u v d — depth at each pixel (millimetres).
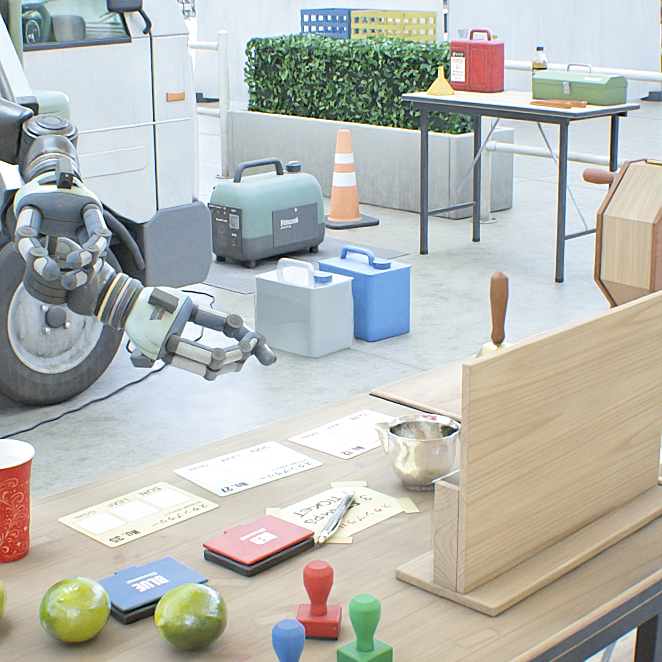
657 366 1372
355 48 6833
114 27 4147
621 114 5276
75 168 1342
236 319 1468
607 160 5787
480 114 5297
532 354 1191
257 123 7367
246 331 1464
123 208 3885
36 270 1212
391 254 5716
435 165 6463
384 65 6711
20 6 1765
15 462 1311
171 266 4050
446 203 6463
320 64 7050
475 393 1137
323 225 5722
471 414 1139
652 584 1235
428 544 1321
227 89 7621
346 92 6928
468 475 1154
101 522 1377
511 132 6614
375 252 5755
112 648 1122
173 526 1369
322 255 5712
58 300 1433
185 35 3916
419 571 1236
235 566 1261
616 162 5330
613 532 1310
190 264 4102
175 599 1098
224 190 5469
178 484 1479
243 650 1119
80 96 3698
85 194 1299
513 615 1172
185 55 3930
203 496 1446
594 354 1271
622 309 1295
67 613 1100
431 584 1214
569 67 5298
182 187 4026
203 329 4606
